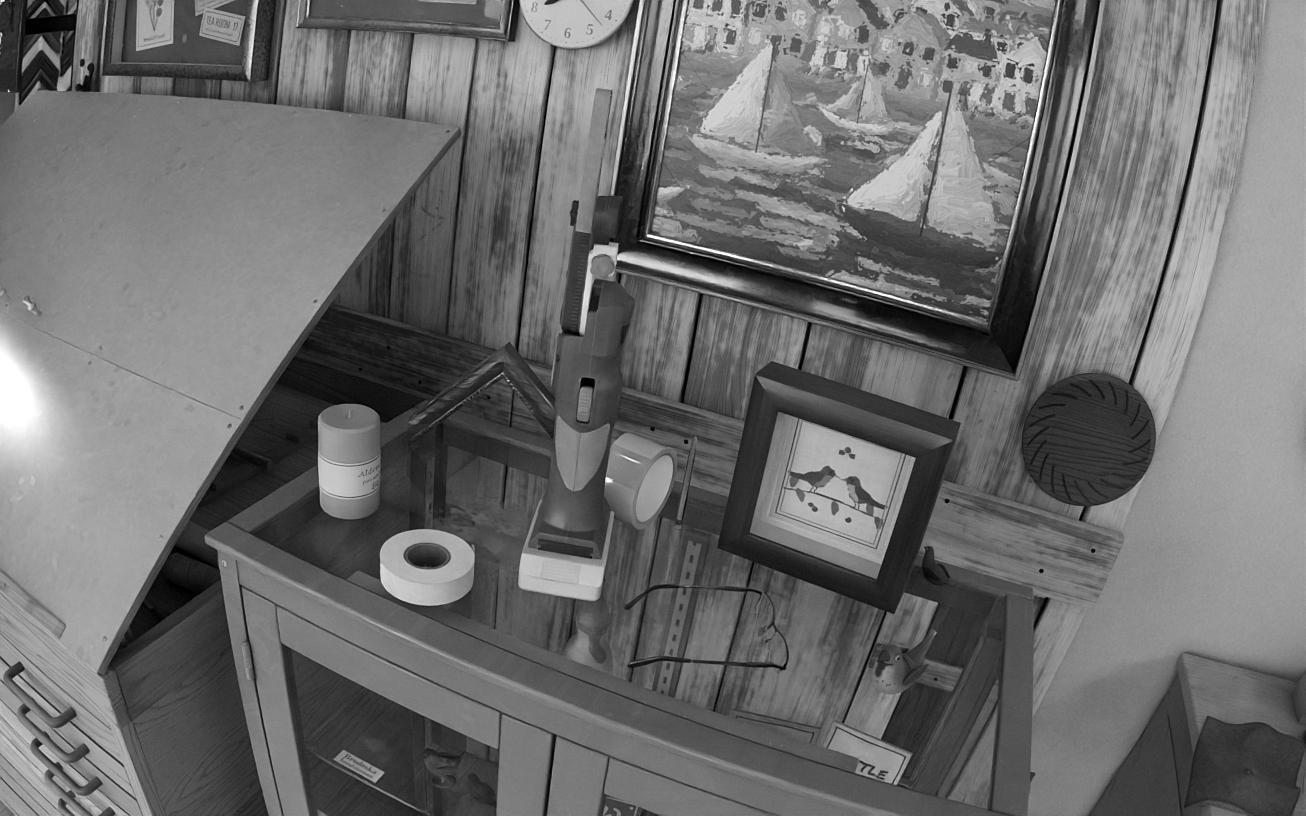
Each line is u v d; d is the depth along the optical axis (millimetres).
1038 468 1256
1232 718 1134
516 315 1520
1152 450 1173
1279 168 1017
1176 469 1236
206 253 1078
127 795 884
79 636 779
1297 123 980
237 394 937
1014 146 1118
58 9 3197
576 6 1250
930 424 814
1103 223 1124
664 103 1270
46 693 886
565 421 794
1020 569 1320
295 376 1616
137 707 825
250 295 1023
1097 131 1082
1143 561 1306
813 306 1296
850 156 1210
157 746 872
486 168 1442
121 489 879
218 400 935
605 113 696
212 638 942
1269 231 1057
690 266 1344
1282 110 984
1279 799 928
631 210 1346
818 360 1354
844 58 1161
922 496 820
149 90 1671
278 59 1526
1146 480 1262
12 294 1098
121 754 833
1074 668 1415
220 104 1289
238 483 1291
